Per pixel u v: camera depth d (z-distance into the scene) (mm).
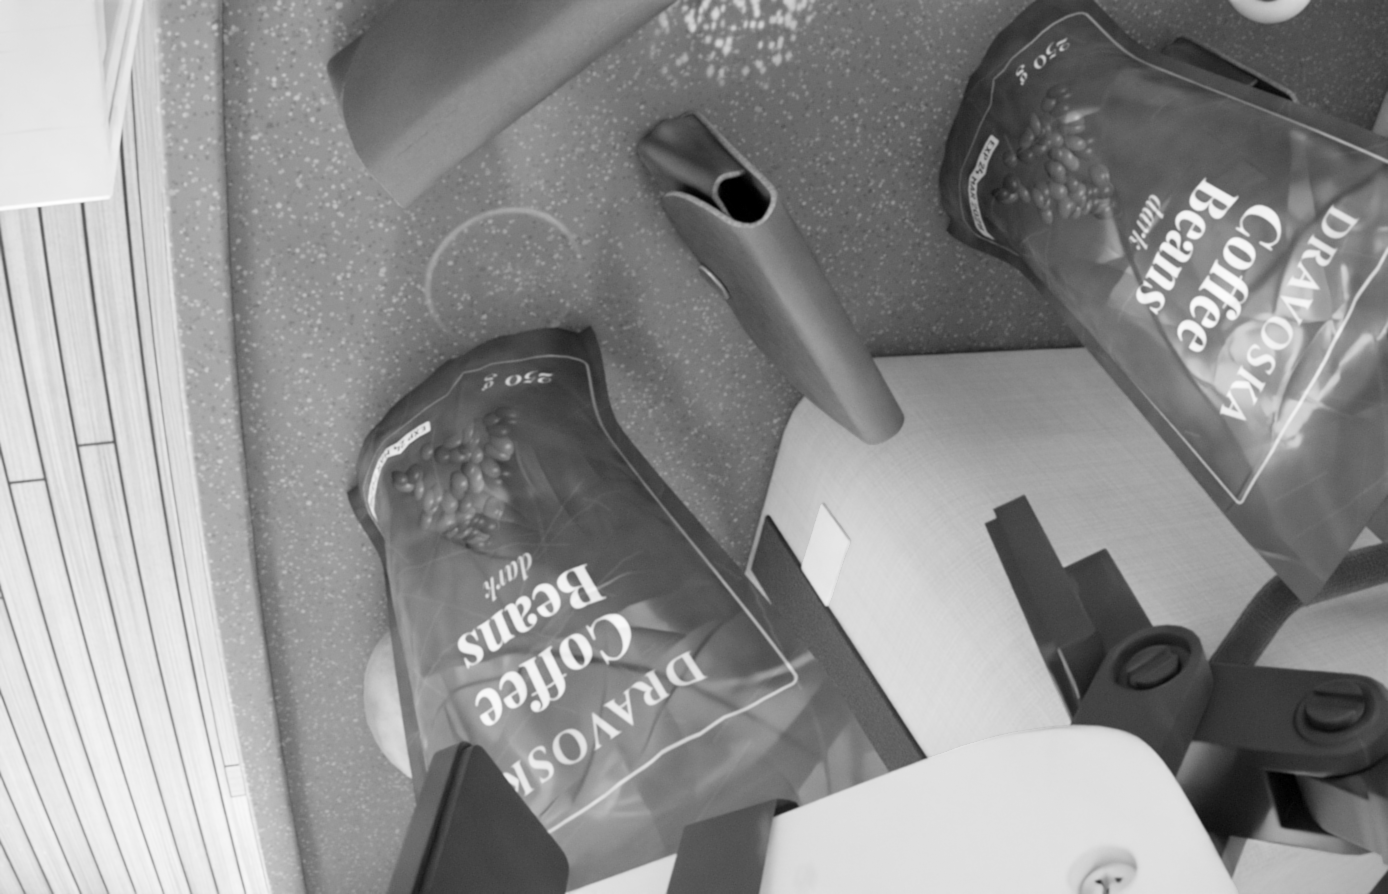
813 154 416
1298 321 312
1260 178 318
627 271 415
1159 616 373
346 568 444
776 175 415
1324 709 107
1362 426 298
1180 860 83
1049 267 378
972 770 101
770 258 343
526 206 384
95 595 1479
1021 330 512
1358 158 302
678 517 349
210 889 1932
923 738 404
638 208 402
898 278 466
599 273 411
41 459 1331
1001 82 399
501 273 396
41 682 1523
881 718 425
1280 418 320
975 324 499
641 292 423
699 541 339
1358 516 296
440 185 367
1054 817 92
